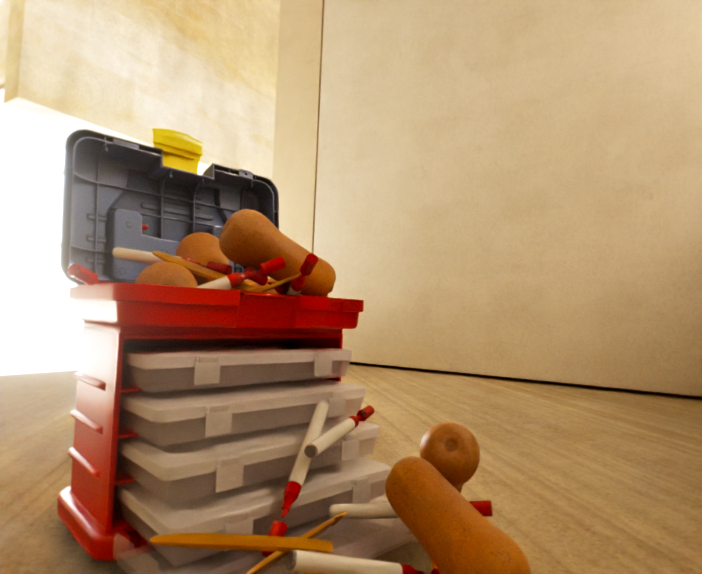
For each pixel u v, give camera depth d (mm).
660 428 1059
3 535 457
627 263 1631
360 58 2274
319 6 2428
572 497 614
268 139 6815
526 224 1818
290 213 2448
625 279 1632
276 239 492
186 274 459
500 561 317
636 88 1648
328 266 527
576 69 1756
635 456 820
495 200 1887
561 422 1082
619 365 1626
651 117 1619
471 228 1933
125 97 5015
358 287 2203
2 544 440
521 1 1879
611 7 1705
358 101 2265
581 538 497
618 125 1671
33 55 4287
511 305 1830
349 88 2297
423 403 1258
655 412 1258
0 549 431
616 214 1658
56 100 4451
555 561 446
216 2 6013
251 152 6539
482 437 913
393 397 1335
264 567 331
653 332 1579
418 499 369
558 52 1793
